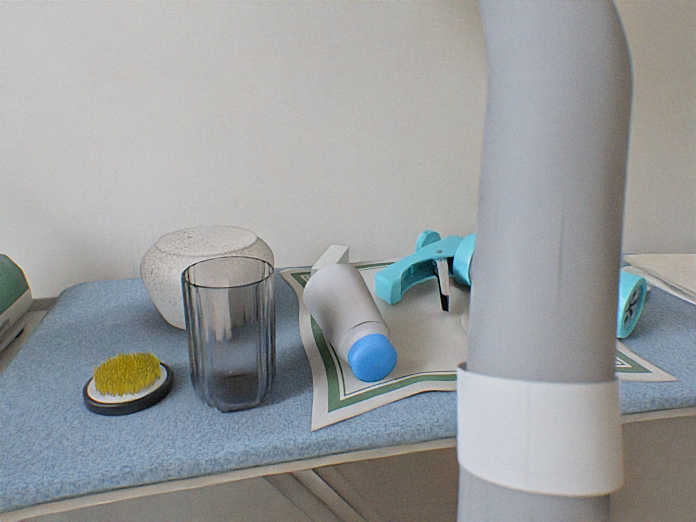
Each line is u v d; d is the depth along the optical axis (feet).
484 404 0.522
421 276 1.957
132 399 1.249
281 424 1.208
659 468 3.304
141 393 1.269
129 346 1.549
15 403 1.290
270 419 1.225
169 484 1.157
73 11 1.854
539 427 0.492
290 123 2.135
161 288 1.544
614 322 0.519
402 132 2.253
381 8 2.073
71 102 1.941
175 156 2.079
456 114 2.281
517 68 0.537
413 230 2.417
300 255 2.332
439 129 2.286
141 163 2.060
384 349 1.312
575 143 0.505
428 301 1.861
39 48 1.867
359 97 2.164
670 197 2.671
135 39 1.920
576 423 0.489
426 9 2.112
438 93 2.233
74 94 1.935
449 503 3.021
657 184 2.629
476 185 2.413
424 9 2.110
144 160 2.059
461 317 1.741
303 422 1.215
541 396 0.493
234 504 2.689
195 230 1.748
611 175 0.512
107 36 1.899
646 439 3.201
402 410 1.261
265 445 1.156
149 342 1.572
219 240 1.644
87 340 1.584
